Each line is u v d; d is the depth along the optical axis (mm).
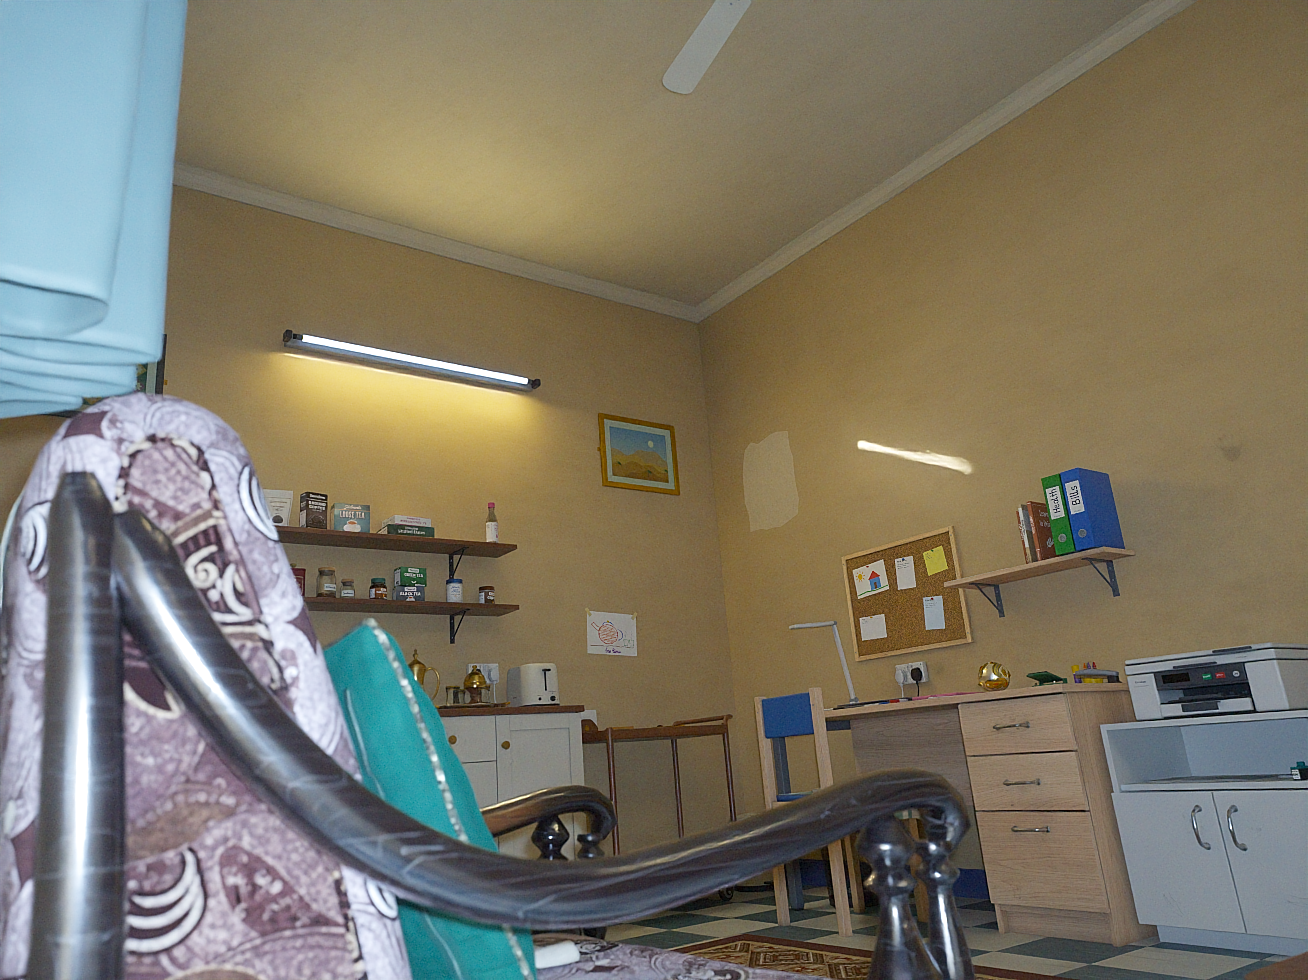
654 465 5266
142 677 645
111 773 576
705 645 5140
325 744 708
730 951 3116
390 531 4087
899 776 959
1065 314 3821
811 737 4675
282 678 694
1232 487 3257
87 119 679
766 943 3206
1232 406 3285
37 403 844
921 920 3409
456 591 4198
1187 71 3541
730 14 2926
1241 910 2657
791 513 4952
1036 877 3024
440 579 4349
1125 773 3009
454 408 4636
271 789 626
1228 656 2815
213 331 4059
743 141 4231
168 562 623
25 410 844
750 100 3973
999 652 3895
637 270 5254
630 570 4986
